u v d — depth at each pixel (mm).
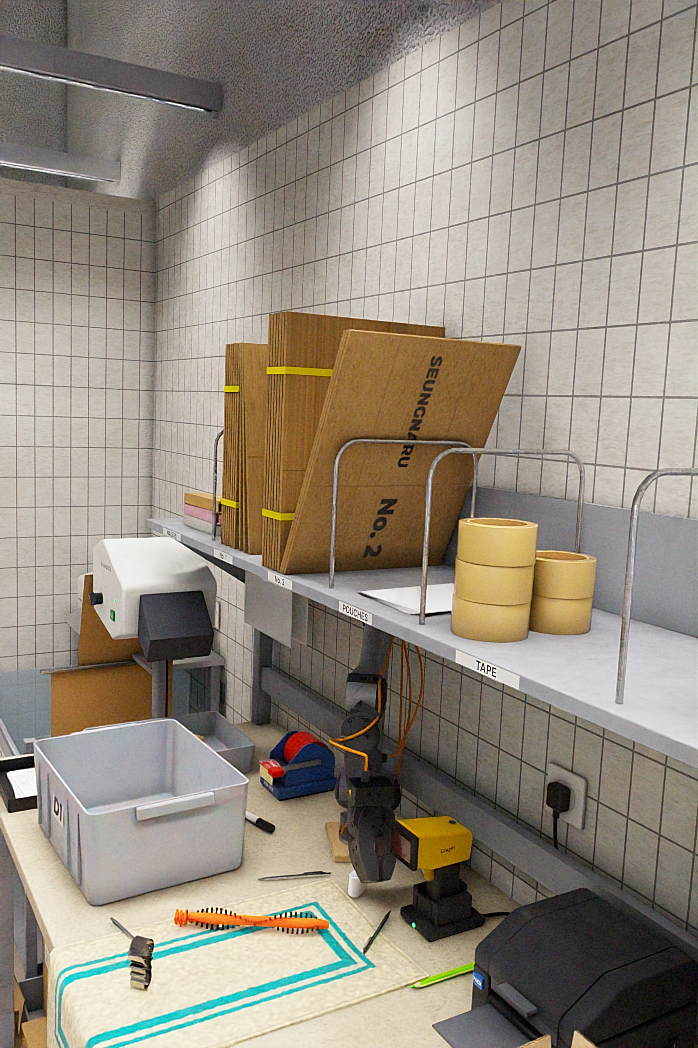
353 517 1551
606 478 1380
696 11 1215
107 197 3116
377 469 1513
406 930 1487
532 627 1226
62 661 3251
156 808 1529
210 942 1425
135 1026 1227
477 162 1629
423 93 1769
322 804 1946
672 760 1285
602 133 1367
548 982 1139
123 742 1890
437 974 1374
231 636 2703
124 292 3188
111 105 3652
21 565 3136
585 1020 1075
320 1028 1244
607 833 1398
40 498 3138
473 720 1685
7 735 2757
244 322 2554
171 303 3087
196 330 2886
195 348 2899
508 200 1559
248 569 1679
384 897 1585
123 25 3479
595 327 1391
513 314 1556
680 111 1243
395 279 1874
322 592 1429
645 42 1292
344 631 2102
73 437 3166
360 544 1595
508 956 1196
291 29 2252
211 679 2736
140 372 3253
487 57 1597
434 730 1796
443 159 1718
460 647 1127
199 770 1826
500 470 1597
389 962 1393
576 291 1424
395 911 1542
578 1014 1085
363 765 1555
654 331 1292
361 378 1394
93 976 1328
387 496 1558
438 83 1725
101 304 3154
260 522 1758
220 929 1461
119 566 2191
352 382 1391
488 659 1077
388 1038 1230
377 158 1921
